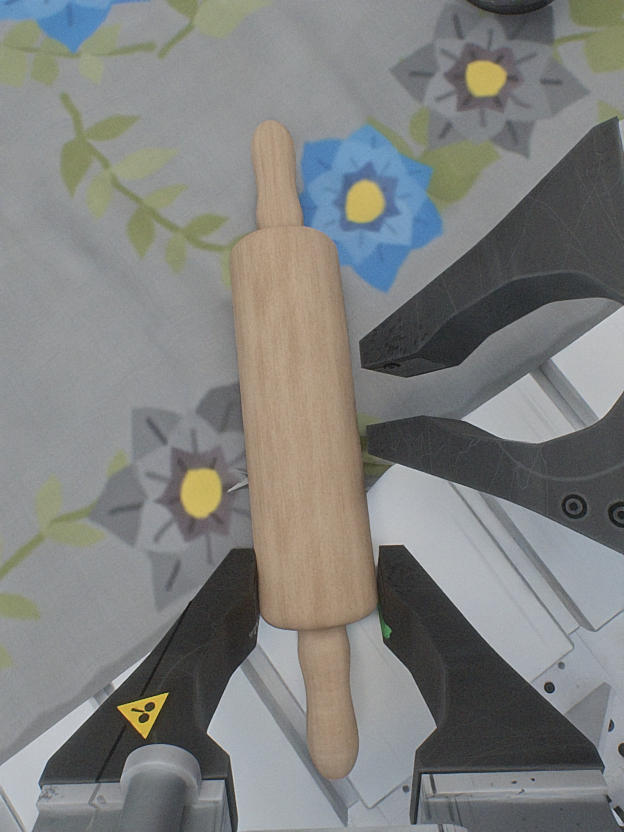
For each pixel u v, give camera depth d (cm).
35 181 23.9
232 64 24.7
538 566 22.1
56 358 22.8
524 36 24.8
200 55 24.9
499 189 23.7
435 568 21.6
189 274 23.1
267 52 24.1
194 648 15.4
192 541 21.8
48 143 23.9
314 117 23.7
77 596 21.6
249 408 19.1
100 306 23.3
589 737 37.9
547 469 13.0
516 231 13.9
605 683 42.0
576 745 12.8
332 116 23.5
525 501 13.3
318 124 23.7
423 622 16.2
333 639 18.5
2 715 21.0
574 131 24.1
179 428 22.2
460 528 21.8
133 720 13.5
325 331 19.0
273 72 24.2
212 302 22.9
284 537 17.8
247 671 21.3
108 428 22.6
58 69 24.9
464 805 11.9
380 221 23.3
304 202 23.8
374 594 18.6
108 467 22.3
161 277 22.5
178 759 11.6
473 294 14.6
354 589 17.8
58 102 24.5
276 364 18.5
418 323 15.7
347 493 18.3
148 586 21.6
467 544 21.7
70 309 23.2
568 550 21.6
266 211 20.6
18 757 20.9
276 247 19.1
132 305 22.8
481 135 24.1
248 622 17.8
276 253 19.0
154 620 21.4
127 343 23.0
